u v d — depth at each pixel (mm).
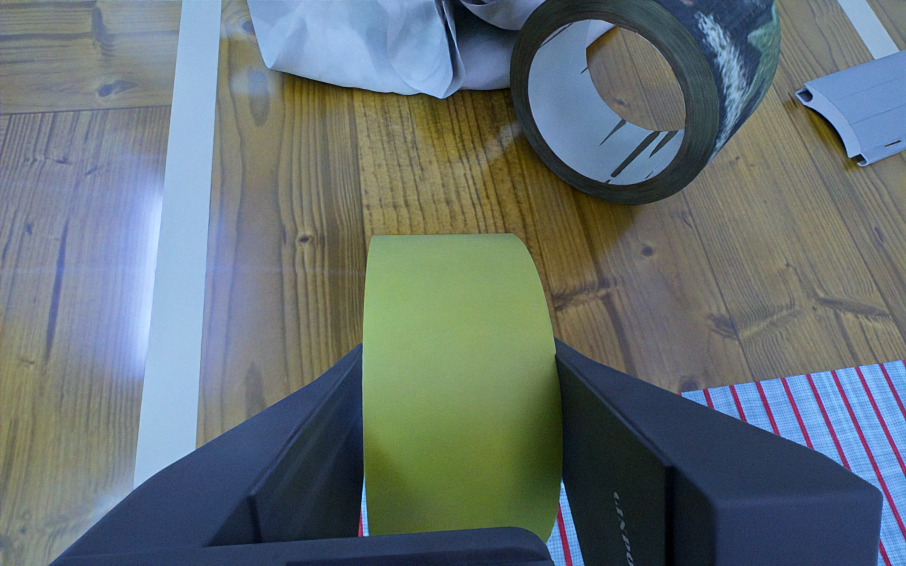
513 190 247
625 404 75
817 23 319
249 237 225
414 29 257
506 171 252
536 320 108
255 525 59
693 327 226
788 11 321
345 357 114
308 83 263
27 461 181
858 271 245
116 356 199
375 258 121
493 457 101
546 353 105
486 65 257
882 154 269
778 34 173
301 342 207
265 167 240
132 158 236
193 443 188
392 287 112
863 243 252
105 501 178
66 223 220
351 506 99
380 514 102
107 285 210
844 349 228
